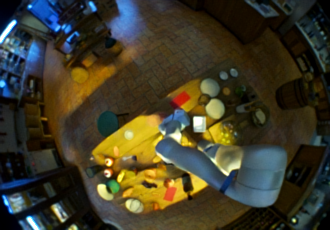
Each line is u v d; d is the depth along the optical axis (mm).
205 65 1675
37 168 893
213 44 1709
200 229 1370
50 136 1685
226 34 1725
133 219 1459
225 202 1421
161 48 1745
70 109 1740
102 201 1521
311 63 1130
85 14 1069
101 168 835
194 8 1716
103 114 1204
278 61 1617
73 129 1693
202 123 813
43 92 1882
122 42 1813
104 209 1499
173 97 870
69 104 1754
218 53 1686
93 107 1706
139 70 1722
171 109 862
